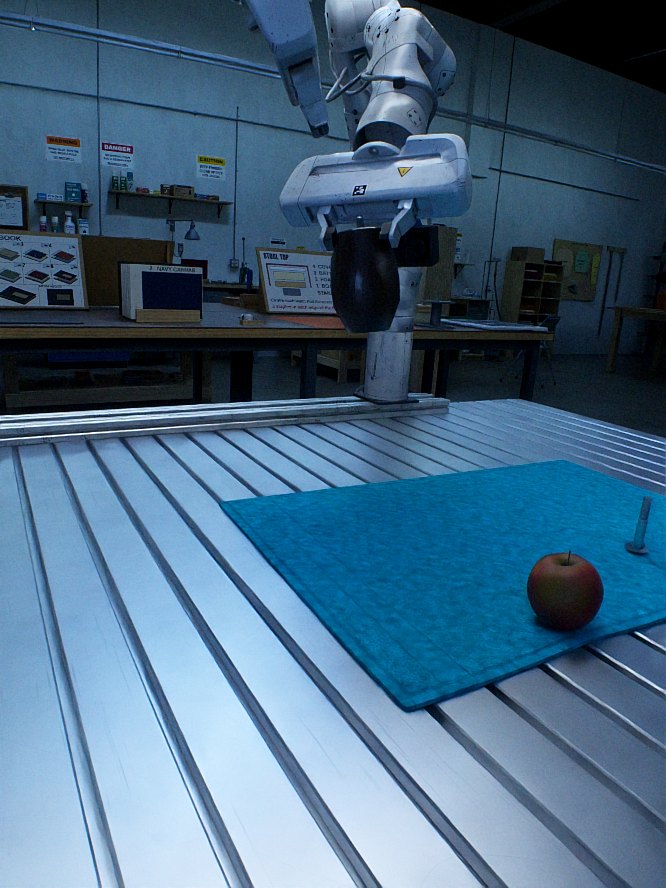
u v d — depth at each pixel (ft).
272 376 20.788
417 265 2.406
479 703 1.350
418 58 2.226
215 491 2.564
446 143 1.909
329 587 1.801
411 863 0.955
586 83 30.209
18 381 14.771
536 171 30.129
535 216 30.878
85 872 0.901
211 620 1.615
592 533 2.319
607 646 1.595
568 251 32.455
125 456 2.957
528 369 9.220
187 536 2.116
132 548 1.998
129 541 2.047
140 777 1.091
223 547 2.050
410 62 2.121
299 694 1.347
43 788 1.048
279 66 1.601
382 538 2.167
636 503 2.686
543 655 1.519
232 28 21.497
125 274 6.757
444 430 3.877
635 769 1.171
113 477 2.658
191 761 1.146
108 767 1.107
